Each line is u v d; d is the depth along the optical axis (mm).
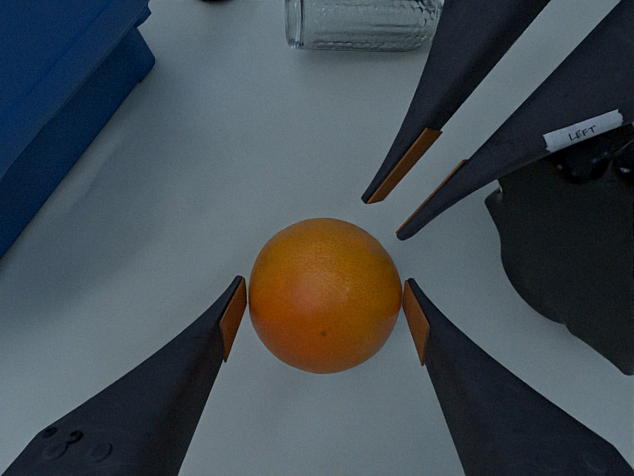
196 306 286
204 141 342
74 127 319
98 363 274
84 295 293
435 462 243
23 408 265
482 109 342
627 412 249
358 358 149
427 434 249
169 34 393
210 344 118
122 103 362
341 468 244
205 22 397
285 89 360
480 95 348
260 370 268
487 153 113
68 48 222
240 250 302
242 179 325
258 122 347
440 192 126
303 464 245
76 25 221
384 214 308
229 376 267
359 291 139
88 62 240
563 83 97
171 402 92
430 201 129
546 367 261
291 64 371
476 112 341
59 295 294
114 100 348
